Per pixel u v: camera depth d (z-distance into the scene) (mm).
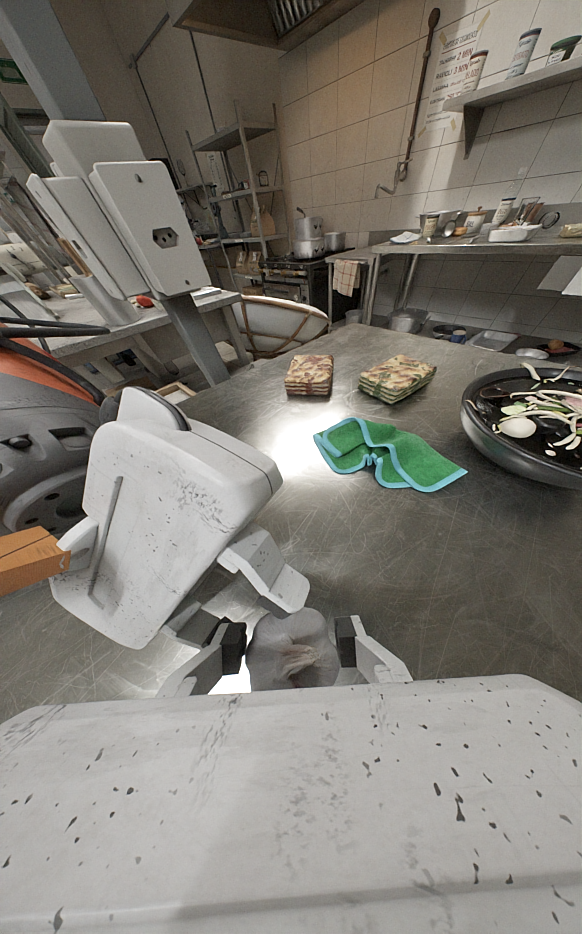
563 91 1037
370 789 52
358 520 237
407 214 1684
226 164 2291
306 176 1955
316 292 2013
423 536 220
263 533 103
